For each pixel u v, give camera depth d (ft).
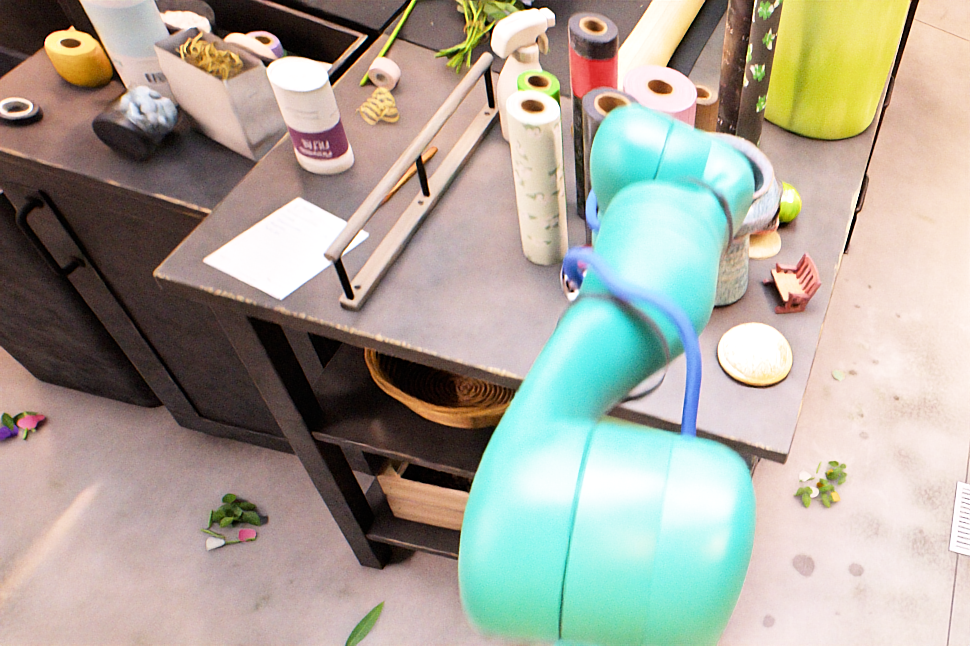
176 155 3.889
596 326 1.276
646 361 1.381
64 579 5.060
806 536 6.855
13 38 4.755
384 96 3.977
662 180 1.722
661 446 1.090
